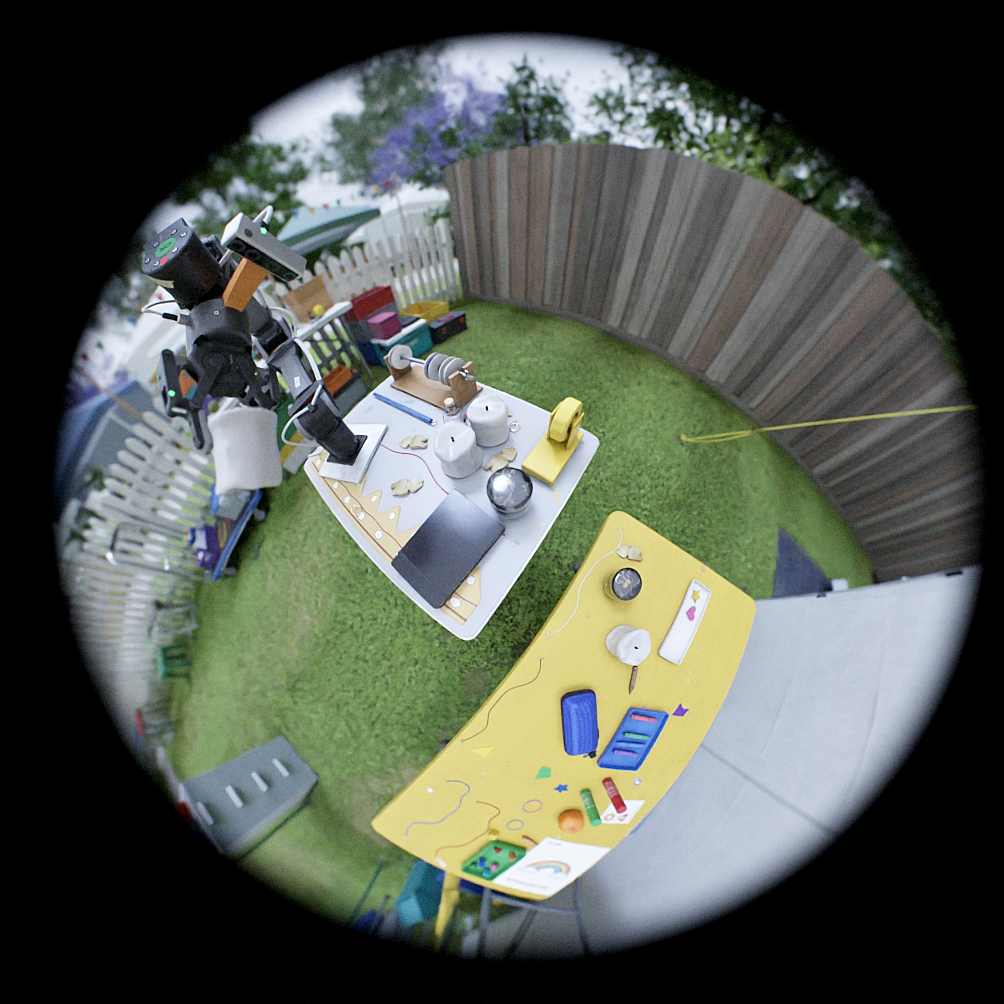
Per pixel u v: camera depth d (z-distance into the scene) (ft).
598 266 3.769
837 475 2.665
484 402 1.208
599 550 1.494
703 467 3.744
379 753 1.593
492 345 5.148
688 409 4.395
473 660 2.453
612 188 1.695
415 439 1.342
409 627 2.610
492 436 1.266
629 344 5.308
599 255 3.463
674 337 4.344
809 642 0.949
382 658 2.367
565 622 1.301
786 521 3.212
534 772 0.798
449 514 1.115
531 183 2.131
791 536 3.050
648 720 0.911
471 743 0.907
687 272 2.654
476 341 5.334
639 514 3.292
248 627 2.066
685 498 3.390
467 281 5.951
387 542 1.104
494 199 2.766
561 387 4.439
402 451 1.344
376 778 1.331
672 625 1.230
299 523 3.150
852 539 2.628
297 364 0.857
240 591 2.367
